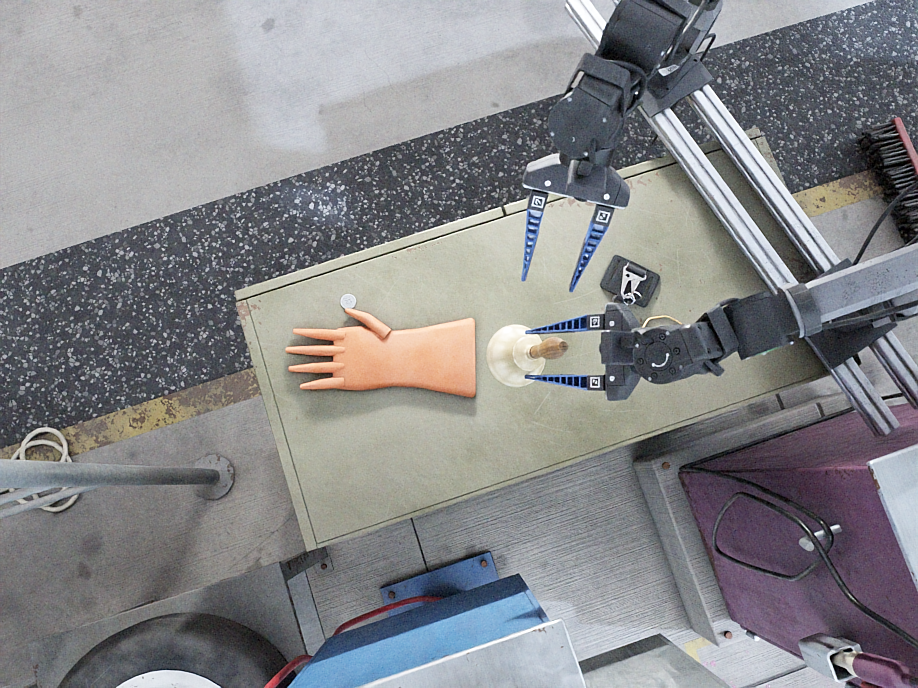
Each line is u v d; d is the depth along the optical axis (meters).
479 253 1.170
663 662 1.056
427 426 1.122
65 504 1.933
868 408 1.094
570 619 1.891
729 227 1.163
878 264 0.716
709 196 1.163
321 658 1.117
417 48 2.180
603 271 1.164
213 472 1.911
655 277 1.158
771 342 0.728
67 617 1.896
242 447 1.972
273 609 1.406
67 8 2.210
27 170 2.118
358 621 1.511
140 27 2.197
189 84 2.163
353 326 1.150
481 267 1.166
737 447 1.671
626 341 0.782
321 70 2.169
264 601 1.409
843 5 2.201
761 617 1.497
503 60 2.172
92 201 2.100
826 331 1.104
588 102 0.658
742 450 1.767
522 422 1.123
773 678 1.863
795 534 1.213
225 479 1.949
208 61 2.176
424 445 1.117
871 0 2.204
